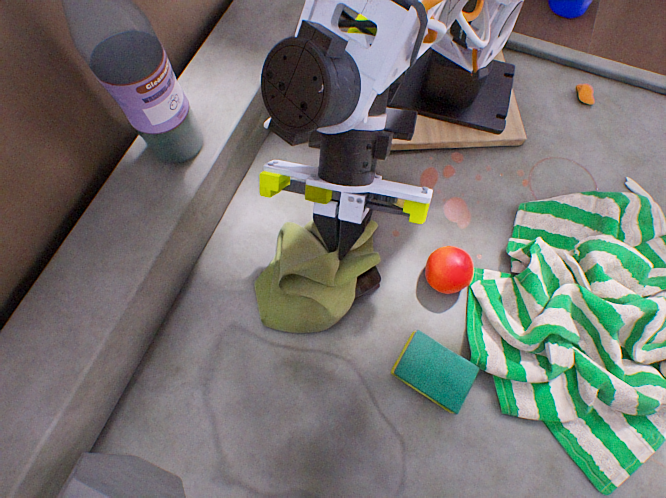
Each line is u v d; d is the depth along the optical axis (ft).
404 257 1.517
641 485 1.247
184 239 1.334
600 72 1.832
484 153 1.692
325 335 1.408
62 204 1.241
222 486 1.236
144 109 1.056
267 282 1.462
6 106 0.964
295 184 1.131
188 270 1.456
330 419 1.309
